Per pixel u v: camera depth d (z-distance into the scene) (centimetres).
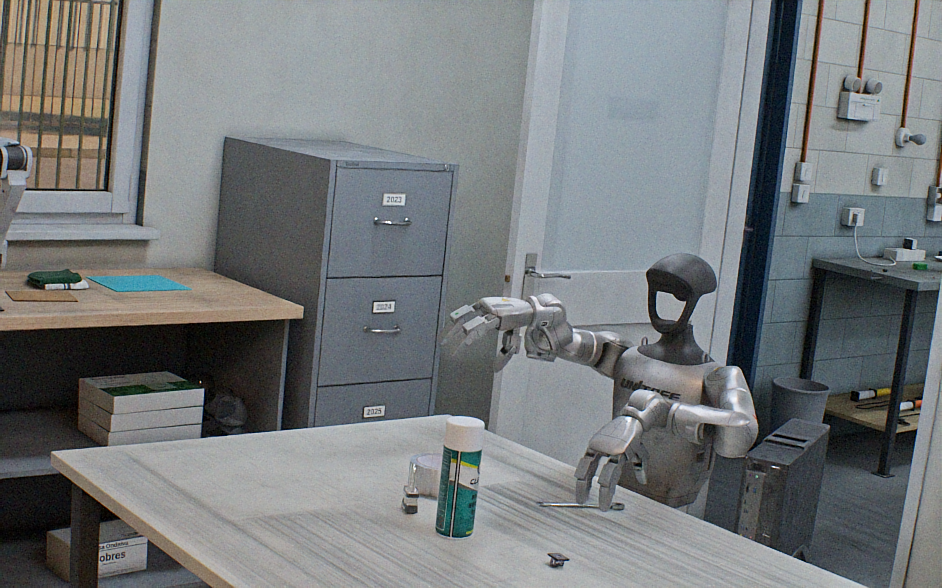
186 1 427.5
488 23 504.4
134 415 390.4
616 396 273.6
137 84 425.3
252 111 450.0
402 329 426.3
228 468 246.1
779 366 651.1
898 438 699.8
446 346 519.9
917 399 684.5
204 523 217.0
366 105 477.7
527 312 248.3
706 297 479.9
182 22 428.1
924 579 418.3
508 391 433.3
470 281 521.5
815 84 630.6
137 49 423.1
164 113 430.2
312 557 208.1
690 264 264.4
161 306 380.0
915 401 666.9
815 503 501.5
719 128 468.7
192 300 393.1
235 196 440.4
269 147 424.2
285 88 456.2
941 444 413.9
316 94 464.2
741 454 243.5
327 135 470.0
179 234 441.5
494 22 506.1
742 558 227.3
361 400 421.4
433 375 437.4
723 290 489.8
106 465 239.2
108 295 386.9
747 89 478.8
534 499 248.0
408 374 431.0
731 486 588.1
